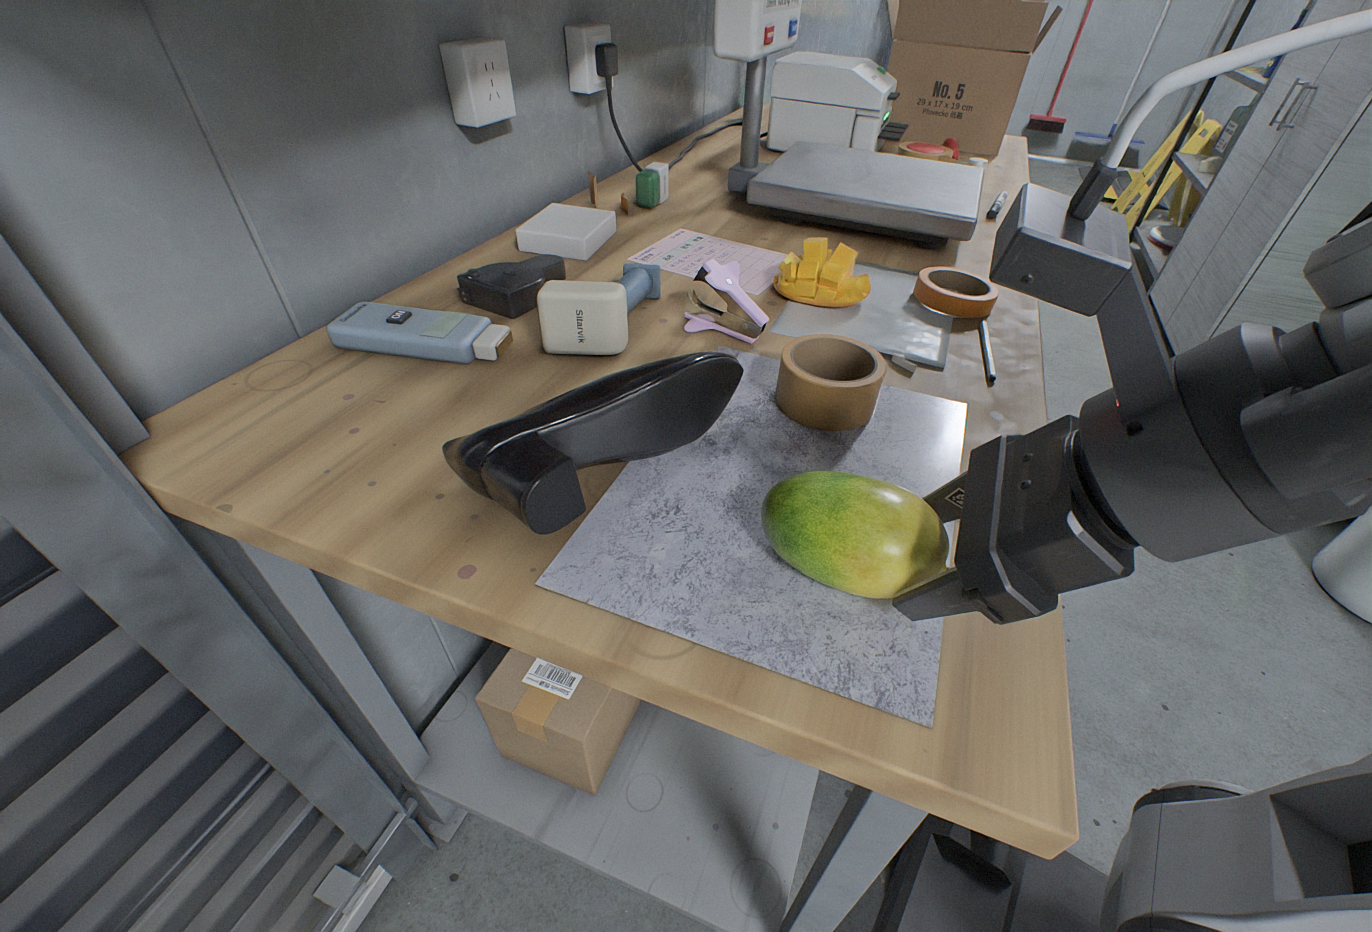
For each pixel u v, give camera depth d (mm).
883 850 461
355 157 644
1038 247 214
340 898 828
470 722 988
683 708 366
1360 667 1397
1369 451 185
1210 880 448
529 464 398
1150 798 541
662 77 1219
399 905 963
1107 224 223
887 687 356
